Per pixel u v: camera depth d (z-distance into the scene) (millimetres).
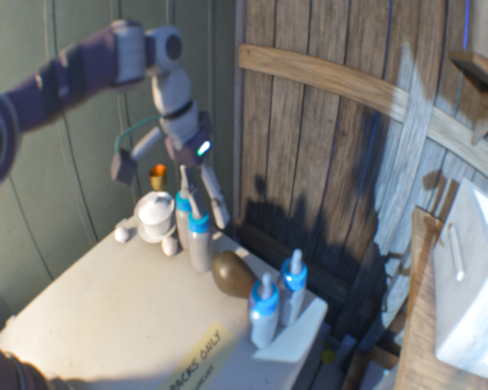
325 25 686
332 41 695
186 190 331
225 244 540
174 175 825
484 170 426
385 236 764
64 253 502
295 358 351
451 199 578
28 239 388
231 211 1246
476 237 255
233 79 942
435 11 386
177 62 217
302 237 1102
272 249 1204
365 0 561
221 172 1069
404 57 553
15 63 259
